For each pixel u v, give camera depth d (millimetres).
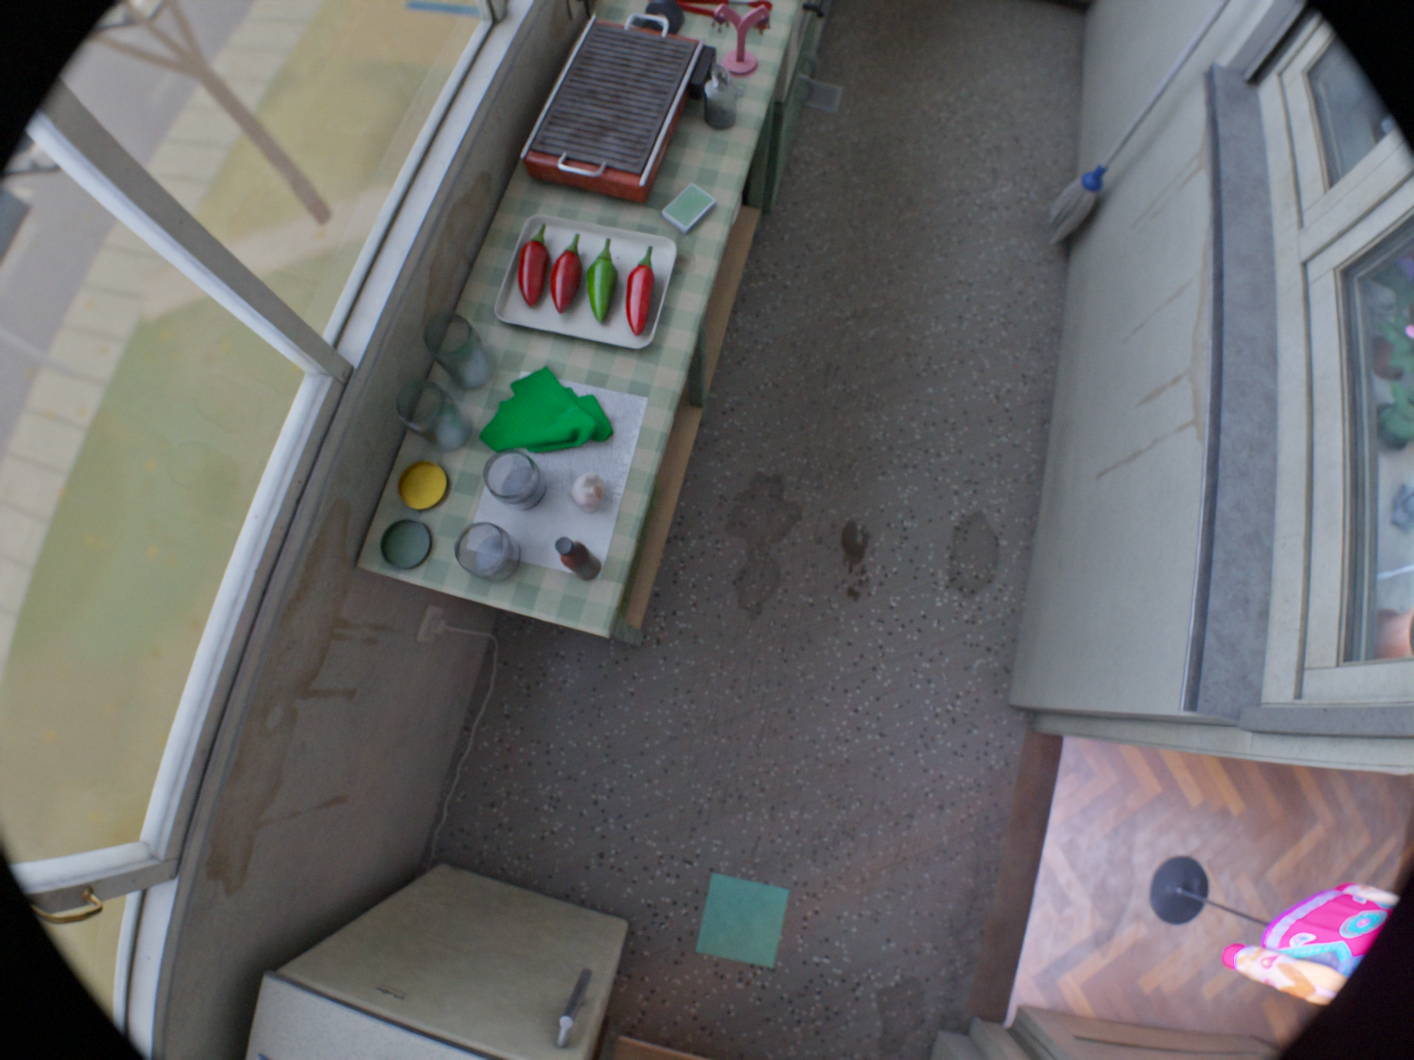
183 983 864
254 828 1008
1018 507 2058
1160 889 1787
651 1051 1602
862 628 1969
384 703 1388
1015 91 2448
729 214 1304
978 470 2085
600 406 1196
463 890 1617
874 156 2361
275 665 989
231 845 954
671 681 1930
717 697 1921
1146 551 1424
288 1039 961
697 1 1427
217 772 906
